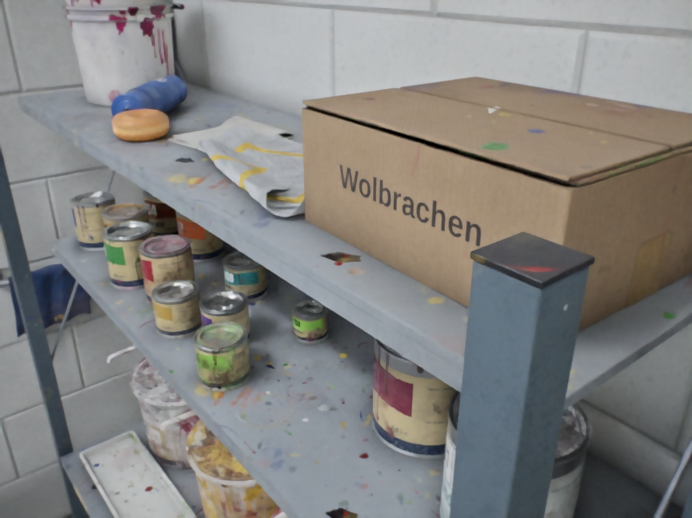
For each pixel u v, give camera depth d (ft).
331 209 2.215
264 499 4.695
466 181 1.651
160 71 4.380
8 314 6.255
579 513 2.596
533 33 2.631
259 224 2.351
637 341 1.618
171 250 4.100
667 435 2.637
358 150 1.999
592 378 1.473
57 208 6.212
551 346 0.982
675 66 2.224
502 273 0.954
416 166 1.795
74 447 7.220
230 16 4.499
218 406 3.228
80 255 4.911
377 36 3.370
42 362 5.474
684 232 1.838
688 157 1.690
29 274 5.154
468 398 1.090
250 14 4.288
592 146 1.630
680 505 2.678
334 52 3.702
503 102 2.154
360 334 3.857
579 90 2.550
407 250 1.926
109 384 7.237
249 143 3.325
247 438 3.009
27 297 5.205
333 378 3.446
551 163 1.490
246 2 4.315
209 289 4.394
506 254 0.978
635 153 1.569
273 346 3.736
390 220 1.957
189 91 4.840
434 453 2.868
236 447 2.982
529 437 1.042
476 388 1.067
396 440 2.903
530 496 1.126
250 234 2.276
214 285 4.449
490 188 1.590
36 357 5.425
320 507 2.625
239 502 4.658
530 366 0.963
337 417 3.149
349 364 3.567
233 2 4.439
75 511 6.197
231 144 3.282
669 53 2.228
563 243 1.458
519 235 1.047
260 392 3.333
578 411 2.381
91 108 4.264
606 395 2.825
